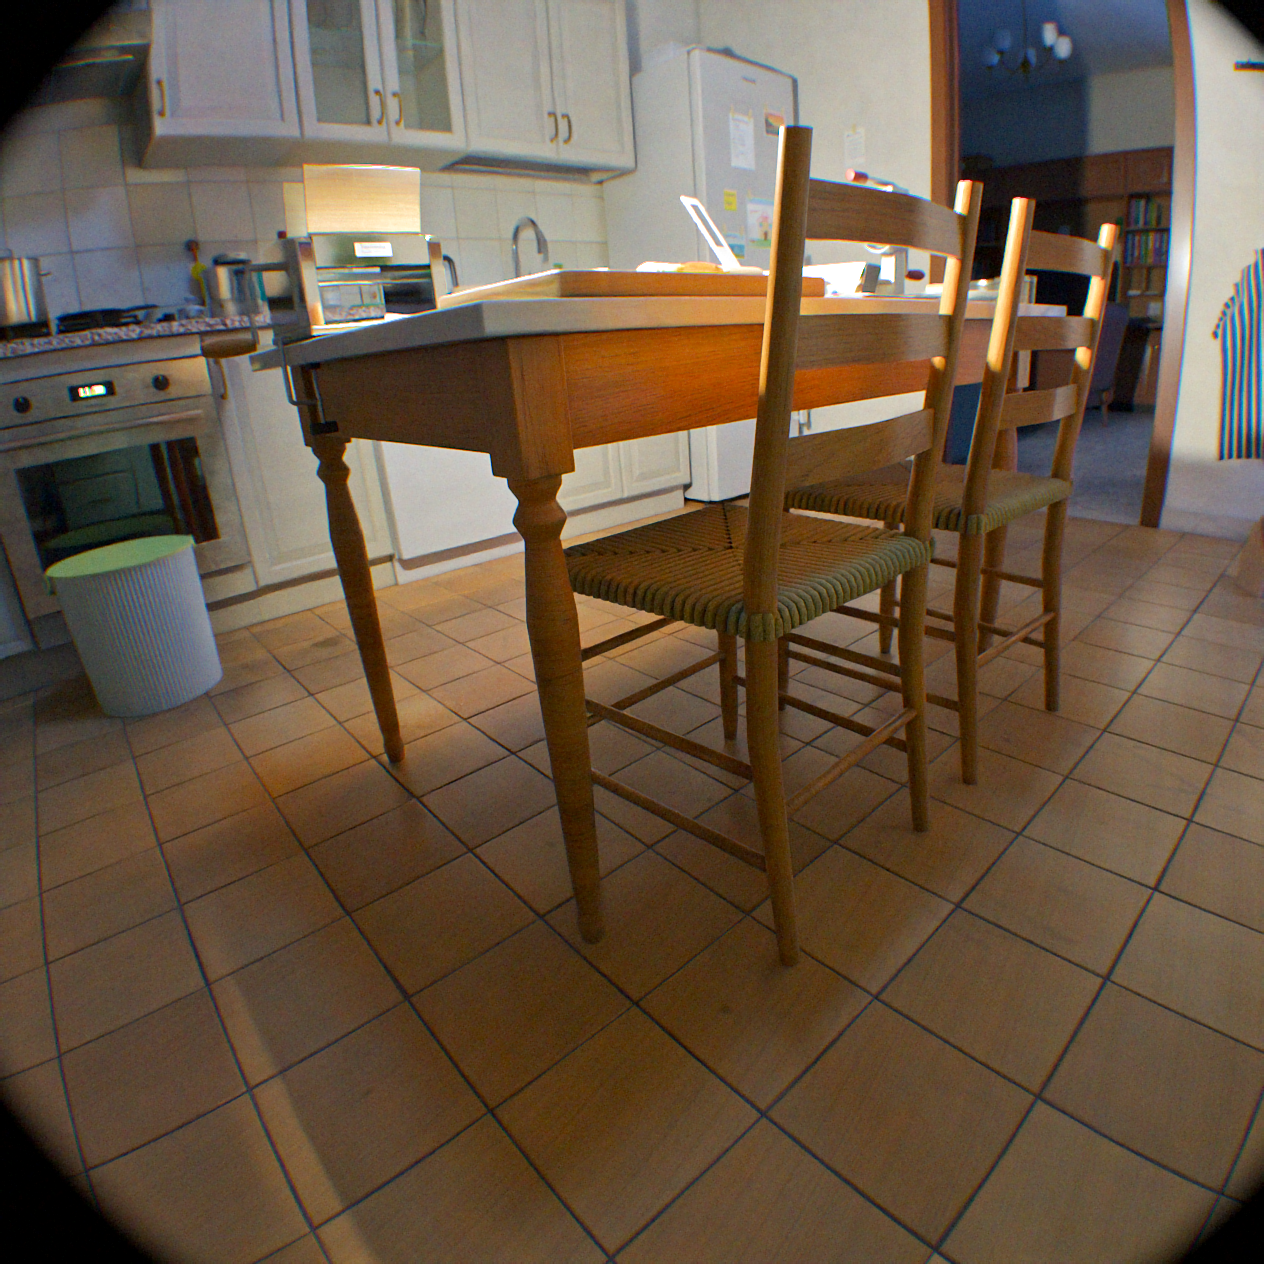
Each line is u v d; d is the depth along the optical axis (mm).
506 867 1062
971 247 786
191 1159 631
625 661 1735
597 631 1931
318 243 863
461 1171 636
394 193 913
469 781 1285
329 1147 657
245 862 1092
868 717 1411
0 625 1647
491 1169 638
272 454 2038
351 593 1226
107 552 1644
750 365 861
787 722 1412
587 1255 561
